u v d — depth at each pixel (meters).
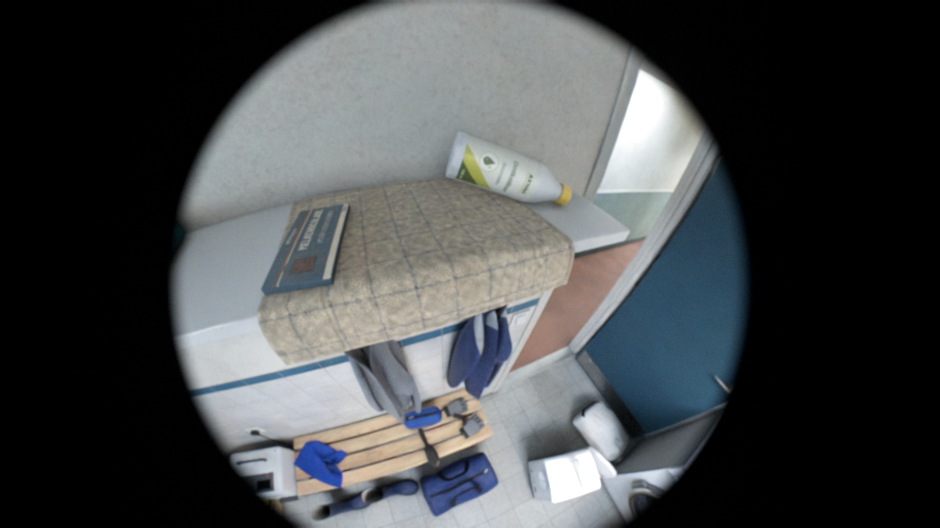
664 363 1.191
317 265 0.208
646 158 2.261
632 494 0.970
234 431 0.816
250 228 0.280
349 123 0.297
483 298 0.259
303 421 0.969
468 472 1.217
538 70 0.327
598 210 0.363
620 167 2.222
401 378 0.652
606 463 1.104
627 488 1.058
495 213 0.315
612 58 0.335
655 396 1.273
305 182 0.329
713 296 0.864
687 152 2.458
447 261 0.233
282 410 0.818
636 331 1.370
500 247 0.254
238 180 0.275
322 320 0.196
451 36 0.255
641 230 3.465
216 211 0.285
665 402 1.199
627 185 2.487
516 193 0.316
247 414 0.745
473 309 0.264
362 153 0.337
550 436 1.561
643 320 1.305
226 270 0.215
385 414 1.273
